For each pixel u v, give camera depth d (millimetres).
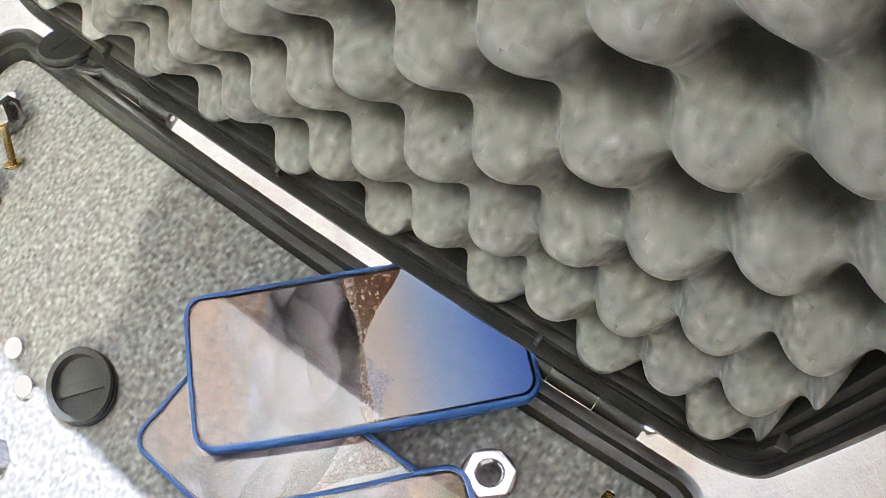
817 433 223
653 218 197
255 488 289
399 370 307
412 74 196
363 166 270
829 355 184
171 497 305
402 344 312
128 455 312
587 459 316
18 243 358
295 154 324
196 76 337
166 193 370
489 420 323
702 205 192
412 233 321
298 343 310
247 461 294
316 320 315
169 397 305
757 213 169
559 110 195
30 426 316
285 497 288
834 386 204
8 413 318
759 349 228
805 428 227
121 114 379
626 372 296
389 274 327
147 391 326
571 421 312
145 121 363
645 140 176
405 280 325
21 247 357
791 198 165
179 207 367
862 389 194
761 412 232
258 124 345
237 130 348
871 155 122
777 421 248
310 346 310
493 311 316
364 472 295
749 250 172
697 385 261
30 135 388
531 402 316
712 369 253
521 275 294
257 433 291
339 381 303
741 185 155
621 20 136
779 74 144
